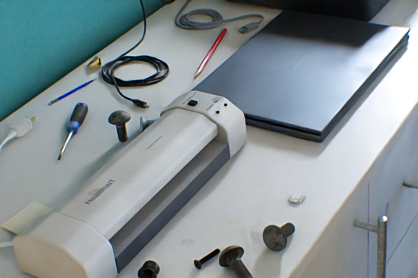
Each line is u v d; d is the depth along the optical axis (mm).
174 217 1000
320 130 1088
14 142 1181
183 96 1112
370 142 1091
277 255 924
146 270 897
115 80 1299
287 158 1080
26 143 1176
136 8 1486
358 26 1331
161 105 1227
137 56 1352
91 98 1266
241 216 989
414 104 1158
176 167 1001
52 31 1311
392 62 1264
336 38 1303
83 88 1295
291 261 914
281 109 1142
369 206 1117
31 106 1264
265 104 1158
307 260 930
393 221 1231
